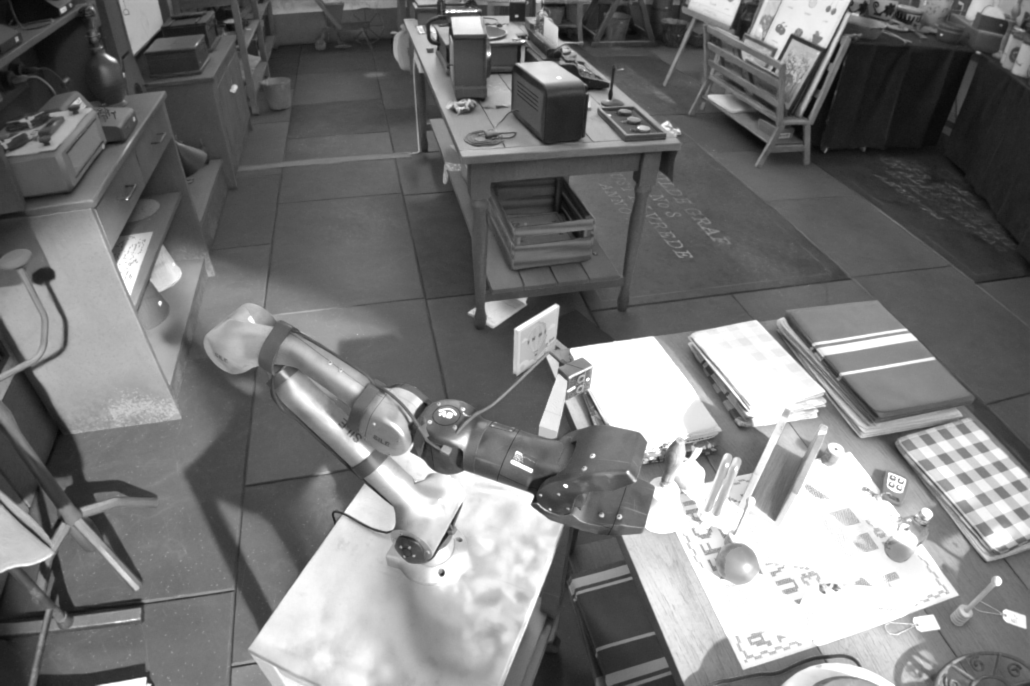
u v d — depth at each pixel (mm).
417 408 738
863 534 886
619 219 3190
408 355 2309
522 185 2631
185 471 1853
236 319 744
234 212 3126
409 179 3474
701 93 4368
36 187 1464
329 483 1846
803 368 1173
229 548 1658
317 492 1819
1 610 1452
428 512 829
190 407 2061
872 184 3691
